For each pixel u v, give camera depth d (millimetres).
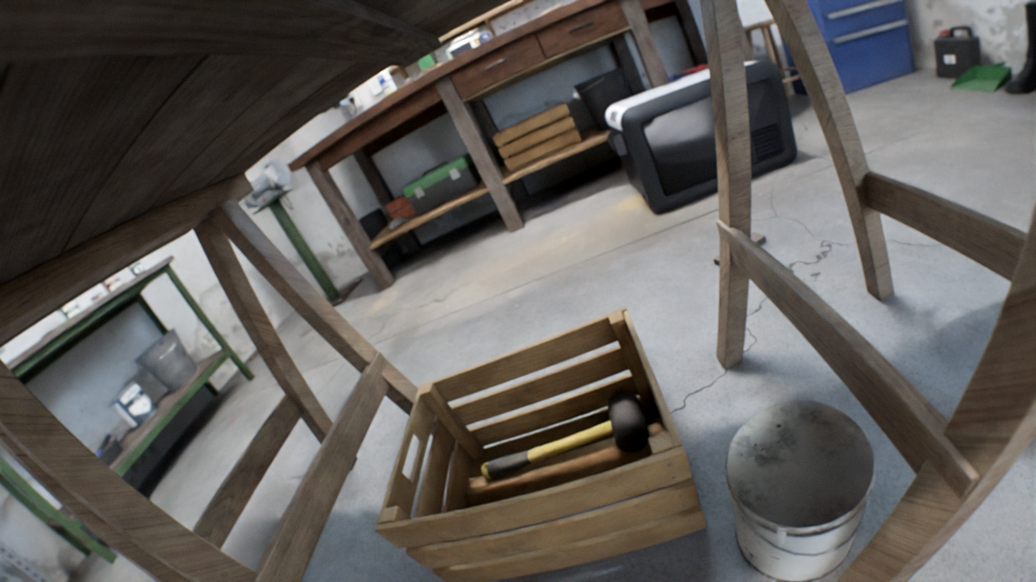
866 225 538
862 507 270
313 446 1076
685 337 809
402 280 2176
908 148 978
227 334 2357
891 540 232
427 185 2036
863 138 1184
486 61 1585
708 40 455
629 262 1198
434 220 2655
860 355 278
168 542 284
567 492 393
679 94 1176
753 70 1114
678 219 1300
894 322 554
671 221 1310
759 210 1105
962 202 667
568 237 1600
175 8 131
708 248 1061
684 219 1280
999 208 583
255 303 696
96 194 274
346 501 807
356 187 2549
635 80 2075
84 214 285
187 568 285
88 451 258
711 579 399
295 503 438
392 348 1437
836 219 881
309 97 492
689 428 617
